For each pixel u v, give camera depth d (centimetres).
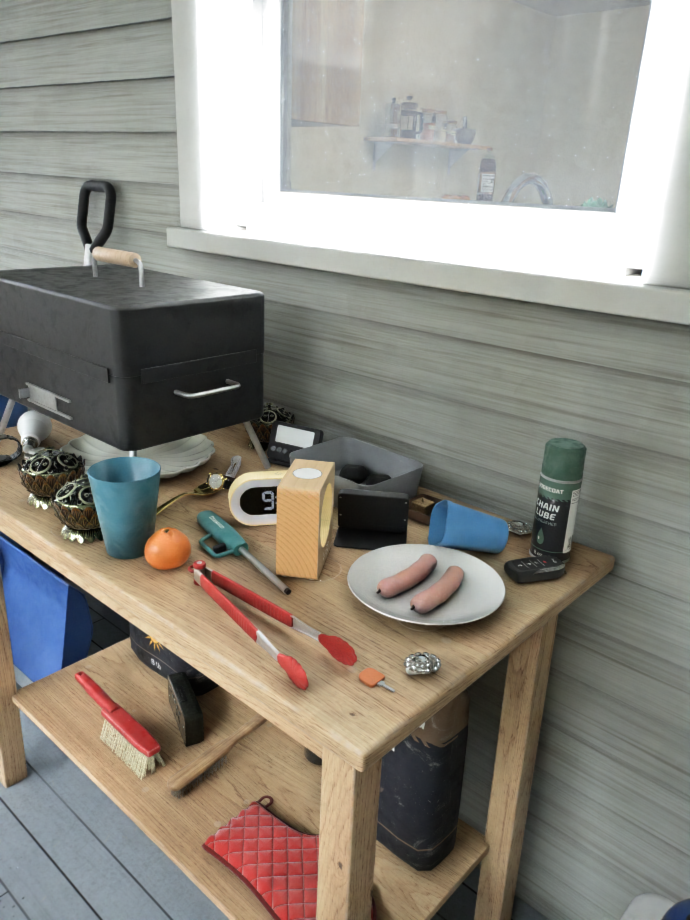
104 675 162.8
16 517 111.8
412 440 132.6
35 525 109.6
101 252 125.3
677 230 93.1
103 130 172.6
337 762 79.9
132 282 125.7
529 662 110.9
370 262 123.7
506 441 120.1
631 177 101.5
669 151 91.7
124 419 109.0
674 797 115.6
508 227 115.2
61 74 178.8
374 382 136.6
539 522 104.2
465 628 88.8
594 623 116.7
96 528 106.1
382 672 80.3
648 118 98.4
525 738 114.9
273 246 138.1
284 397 152.9
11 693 155.5
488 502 125.2
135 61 159.6
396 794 118.0
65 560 102.2
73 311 110.4
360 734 71.3
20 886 140.0
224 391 115.8
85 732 146.5
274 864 117.2
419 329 125.7
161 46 153.3
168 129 157.2
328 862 85.5
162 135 160.5
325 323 141.1
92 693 146.8
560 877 133.7
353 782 78.9
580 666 120.5
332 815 82.8
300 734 84.7
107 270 138.6
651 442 103.9
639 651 113.7
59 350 116.1
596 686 119.1
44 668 190.1
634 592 111.8
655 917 101.7
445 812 118.1
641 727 116.3
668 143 91.5
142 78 159.2
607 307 98.8
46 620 194.3
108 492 96.1
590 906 131.7
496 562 104.6
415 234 126.9
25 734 176.3
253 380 124.9
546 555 104.6
